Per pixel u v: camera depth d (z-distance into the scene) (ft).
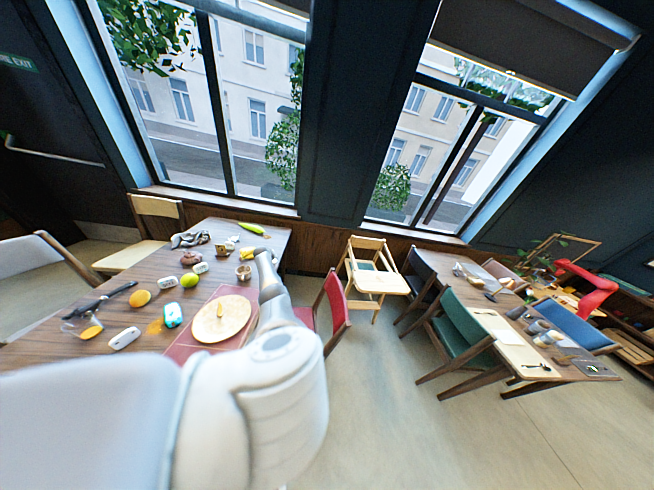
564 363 2.823
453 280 4.427
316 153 3.976
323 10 2.733
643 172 4.667
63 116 3.870
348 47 2.991
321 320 5.077
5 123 3.897
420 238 5.594
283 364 0.486
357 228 5.238
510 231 5.716
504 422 3.849
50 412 0.287
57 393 0.306
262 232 4.318
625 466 3.631
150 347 1.881
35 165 4.438
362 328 5.139
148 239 4.635
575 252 6.447
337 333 2.475
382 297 4.766
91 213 5.310
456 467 3.097
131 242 6.032
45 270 4.602
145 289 2.442
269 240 4.204
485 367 3.467
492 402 4.150
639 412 4.724
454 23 3.029
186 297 2.470
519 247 6.196
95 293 2.249
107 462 0.262
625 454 3.816
